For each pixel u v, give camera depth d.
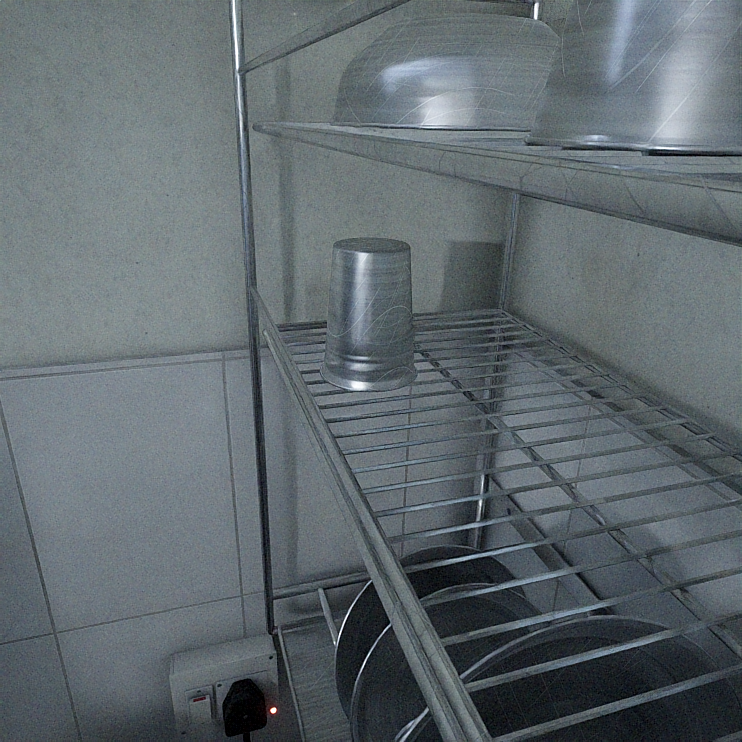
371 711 0.484
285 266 0.585
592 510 0.302
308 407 0.313
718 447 0.368
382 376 0.417
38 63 0.466
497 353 0.494
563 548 0.577
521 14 0.561
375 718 0.485
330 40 0.521
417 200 0.599
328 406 0.397
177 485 0.630
